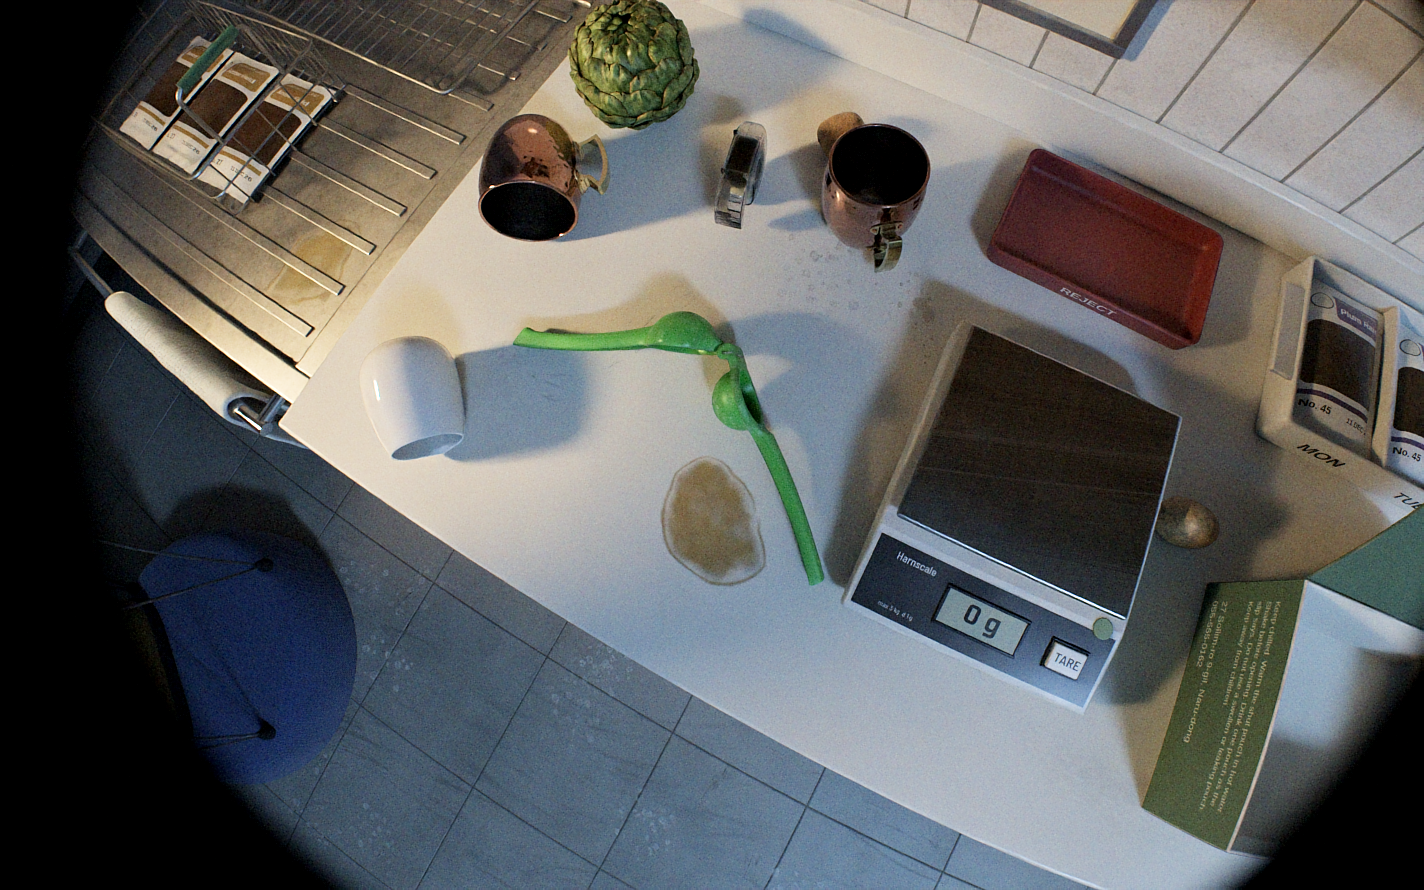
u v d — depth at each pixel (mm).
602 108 606
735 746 1192
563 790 1152
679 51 602
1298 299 546
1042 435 479
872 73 687
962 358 501
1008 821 431
